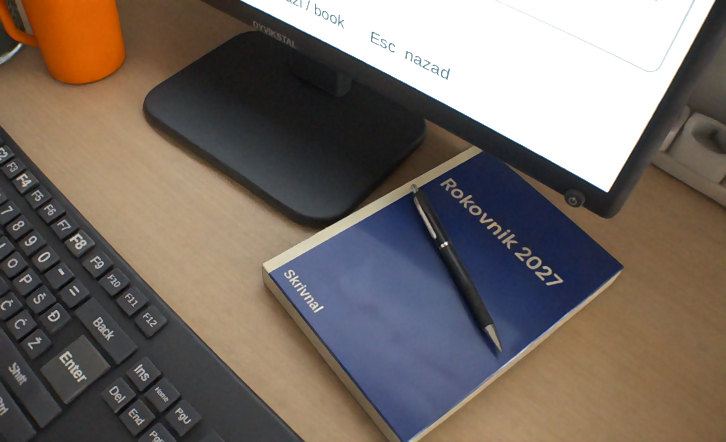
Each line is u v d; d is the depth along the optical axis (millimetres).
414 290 398
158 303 383
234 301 411
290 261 408
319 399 371
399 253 416
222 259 432
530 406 373
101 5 498
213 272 425
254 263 431
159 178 477
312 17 410
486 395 377
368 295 394
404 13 357
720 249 459
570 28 294
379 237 423
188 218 454
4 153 454
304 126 503
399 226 430
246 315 405
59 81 547
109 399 342
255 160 476
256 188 460
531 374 387
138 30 601
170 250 435
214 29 606
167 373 356
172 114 505
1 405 338
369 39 389
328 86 521
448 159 505
